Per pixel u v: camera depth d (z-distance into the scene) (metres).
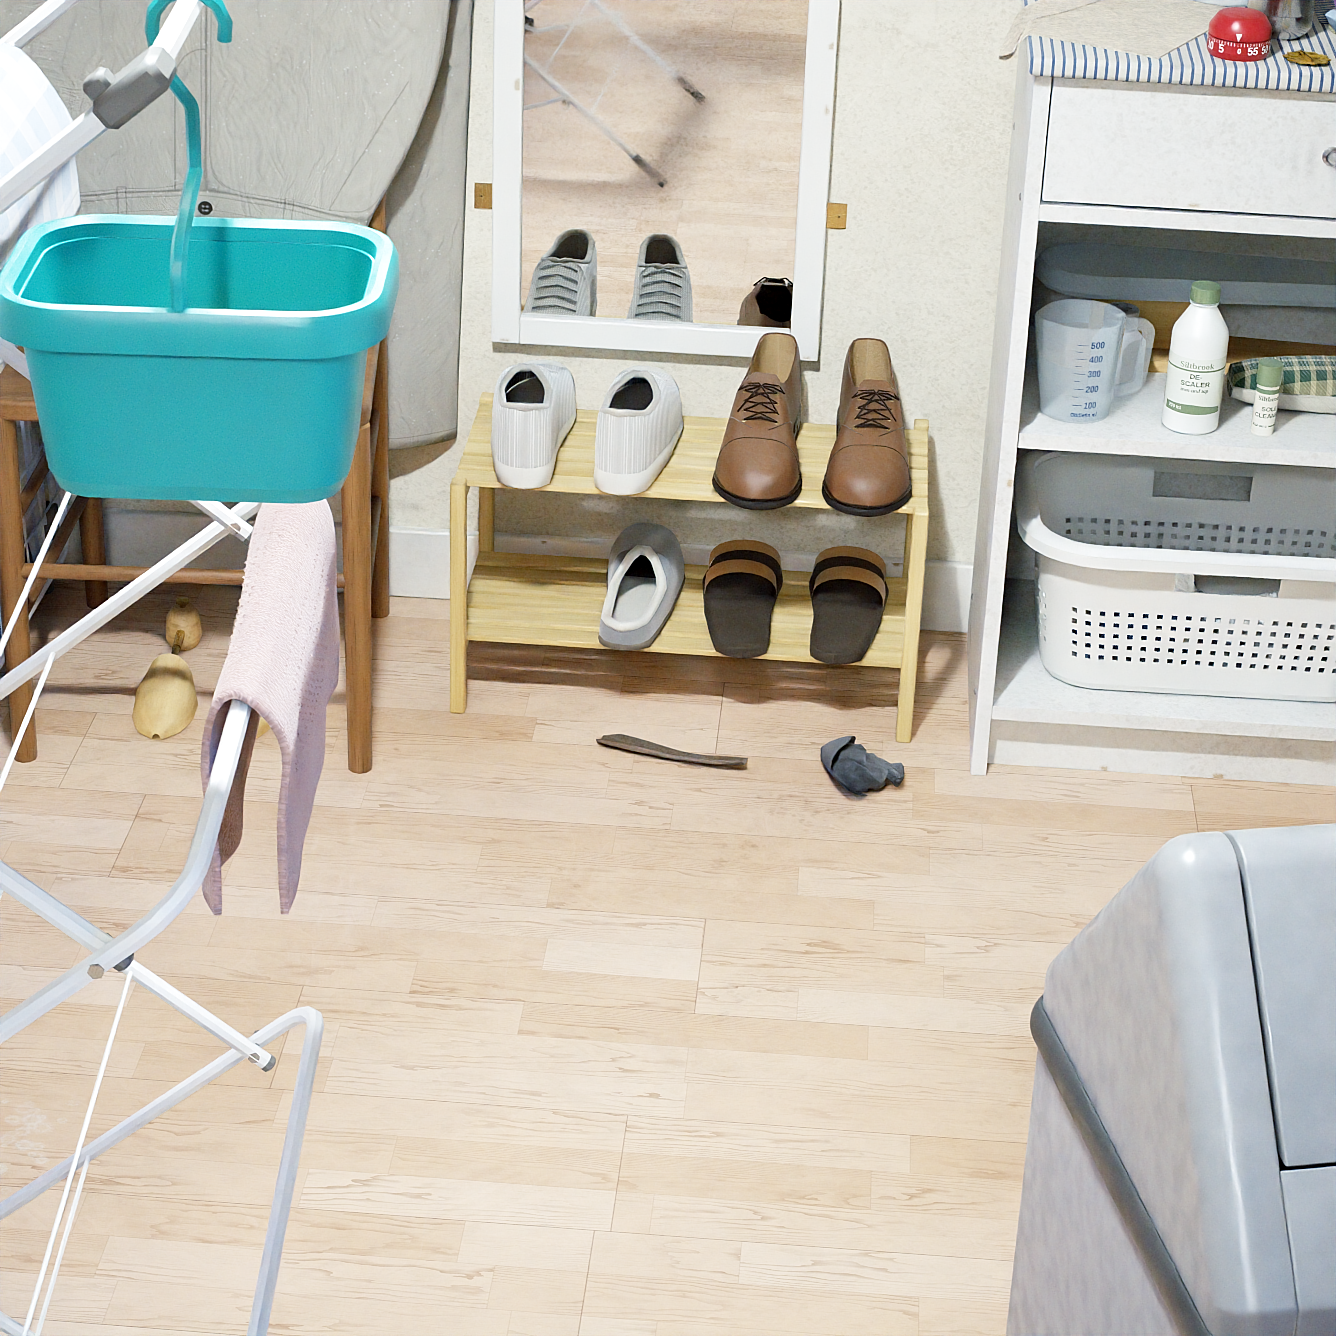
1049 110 3.327
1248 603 3.437
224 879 3.263
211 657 3.716
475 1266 2.702
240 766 1.781
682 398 3.740
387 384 3.663
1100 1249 1.887
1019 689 3.516
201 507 1.966
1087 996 1.886
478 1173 2.822
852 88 3.543
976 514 3.784
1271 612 3.442
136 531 3.863
